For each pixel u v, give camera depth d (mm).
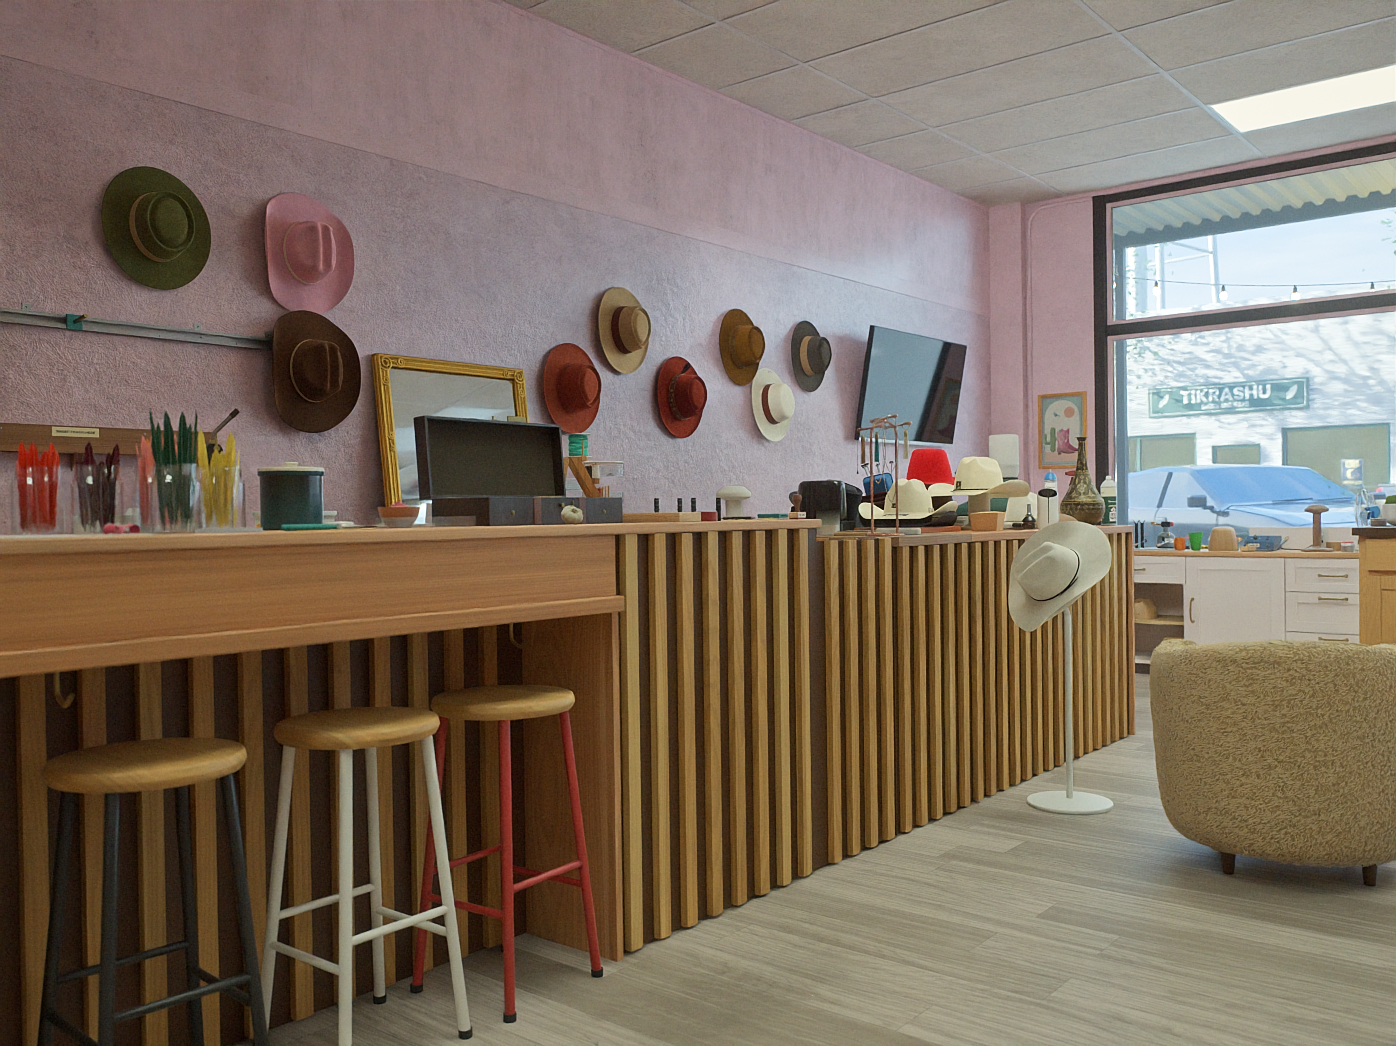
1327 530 6733
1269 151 6842
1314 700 2948
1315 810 2978
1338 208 9041
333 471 4092
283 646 1983
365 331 4193
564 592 2522
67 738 2019
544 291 4860
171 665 2159
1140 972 2534
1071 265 7746
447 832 2640
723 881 2963
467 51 4552
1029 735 4322
